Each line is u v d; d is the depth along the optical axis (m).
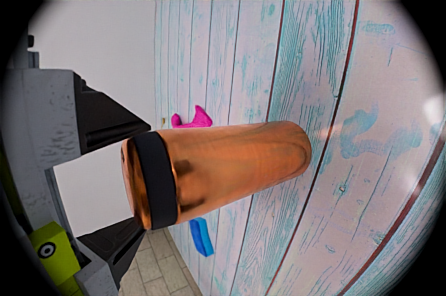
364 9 0.121
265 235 0.272
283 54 0.200
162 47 0.570
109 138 0.102
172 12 0.463
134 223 0.146
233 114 0.298
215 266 0.462
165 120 0.640
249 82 0.255
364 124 0.141
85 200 0.720
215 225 0.419
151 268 0.849
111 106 0.096
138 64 0.651
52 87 0.062
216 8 0.292
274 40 0.206
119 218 0.840
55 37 0.474
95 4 0.498
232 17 0.262
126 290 0.719
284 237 0.238
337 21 0.143
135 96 0.689
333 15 0.144
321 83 0.169
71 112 0.072
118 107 0.101
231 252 0.373
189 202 0.115
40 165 0.063
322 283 0.190
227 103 0.308
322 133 0.176
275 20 0.199
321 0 0.149
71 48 0.514
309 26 0.166
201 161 0.120
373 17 0.118
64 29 0.480
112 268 0.112
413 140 0.111
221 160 0.128
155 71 0.677
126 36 0.592
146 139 0.117
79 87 0.074
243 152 0.140
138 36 0.613
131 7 0.560
